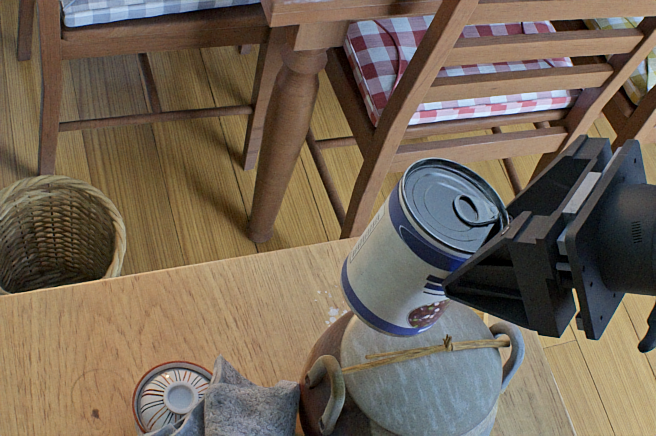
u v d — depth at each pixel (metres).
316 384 0.752
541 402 0.912
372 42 1.453
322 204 1.881
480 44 1.204
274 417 0.755
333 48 1.493
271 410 0.757
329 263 0.953
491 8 1.120
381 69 1.426
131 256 1.743
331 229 1.854
